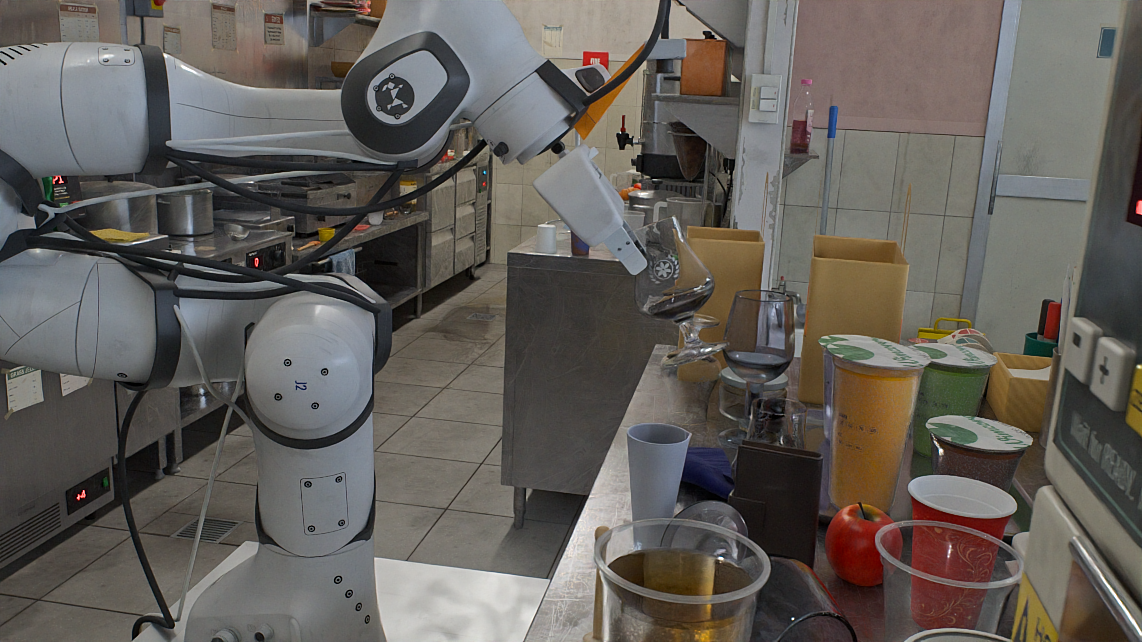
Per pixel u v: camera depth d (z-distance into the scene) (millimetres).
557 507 3131
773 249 2587
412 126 819
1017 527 966
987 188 3674
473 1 832
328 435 868
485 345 5029
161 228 3612
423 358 4738
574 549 881
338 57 5770
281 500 913
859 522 828
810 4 3651
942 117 3654
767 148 2534
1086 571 231
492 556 2785
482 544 2854
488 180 7207
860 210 3783
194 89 841
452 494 3191
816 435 1203
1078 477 264
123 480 1029
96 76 781
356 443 908
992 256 3847
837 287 1299
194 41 4299
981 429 974
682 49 848
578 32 6855
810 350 1324
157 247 2990
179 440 3239
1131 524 224
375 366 971
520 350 2801
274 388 811
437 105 821
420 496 3163
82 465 2741
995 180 3719
